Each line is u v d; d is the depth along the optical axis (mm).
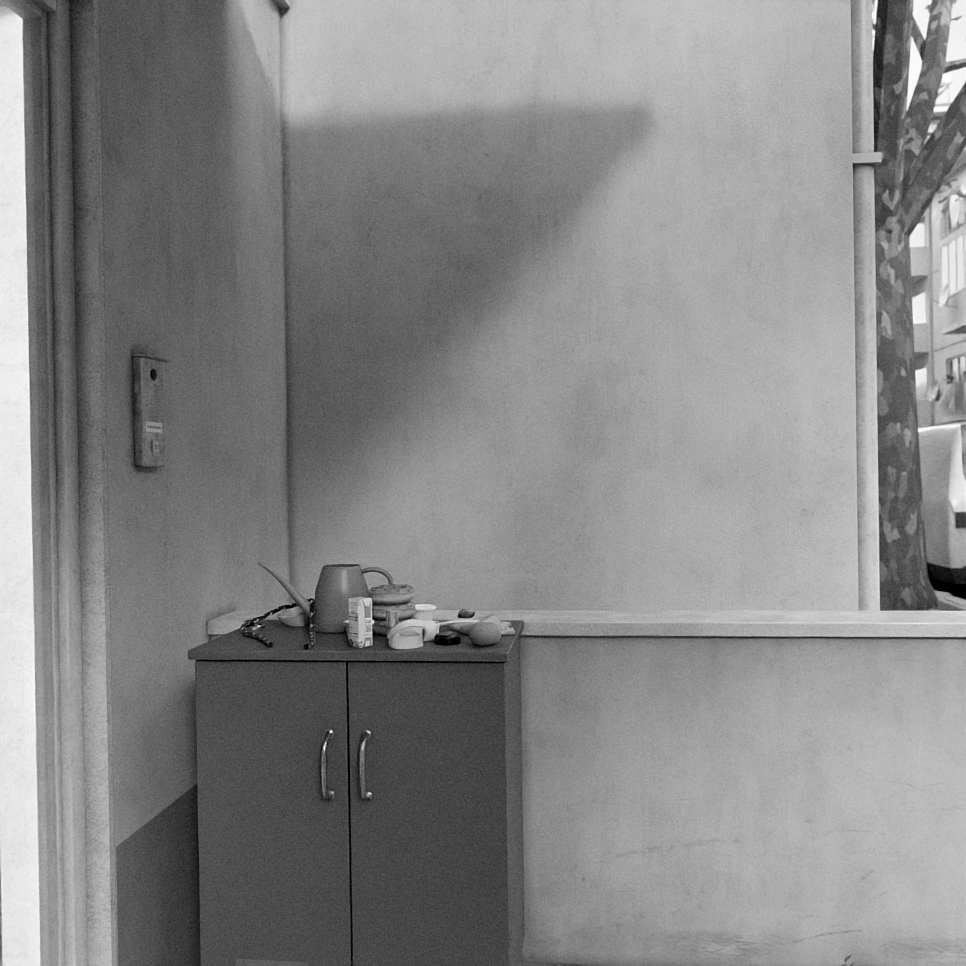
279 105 2954
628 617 2288
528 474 2897
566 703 2250
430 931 1873
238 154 2600
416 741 1873
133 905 1949
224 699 1918
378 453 2951
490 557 2913
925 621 2157
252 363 2684
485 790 1857
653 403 2851
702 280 2831
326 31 2958
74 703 1828
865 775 2171
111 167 1905
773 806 2196
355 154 2951
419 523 2937
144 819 2003
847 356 2784
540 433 2891
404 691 1875
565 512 2884
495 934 1858
